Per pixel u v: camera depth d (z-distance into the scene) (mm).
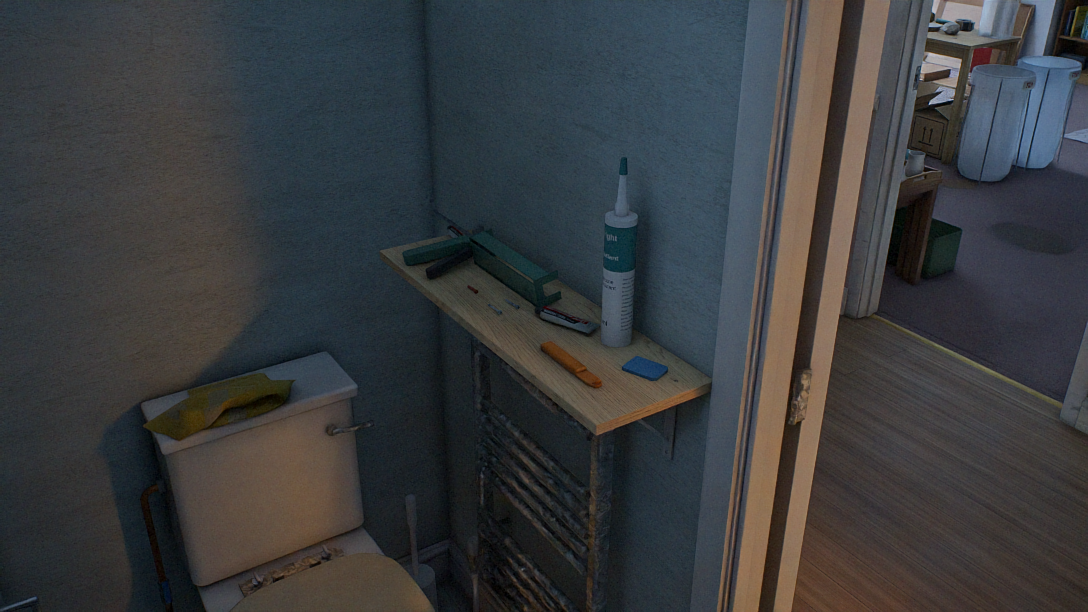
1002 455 3071
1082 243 4666
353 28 1846
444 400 2323
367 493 2308
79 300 1754
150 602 2086
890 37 3451
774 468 1457
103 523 1952
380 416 2241
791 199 1218
